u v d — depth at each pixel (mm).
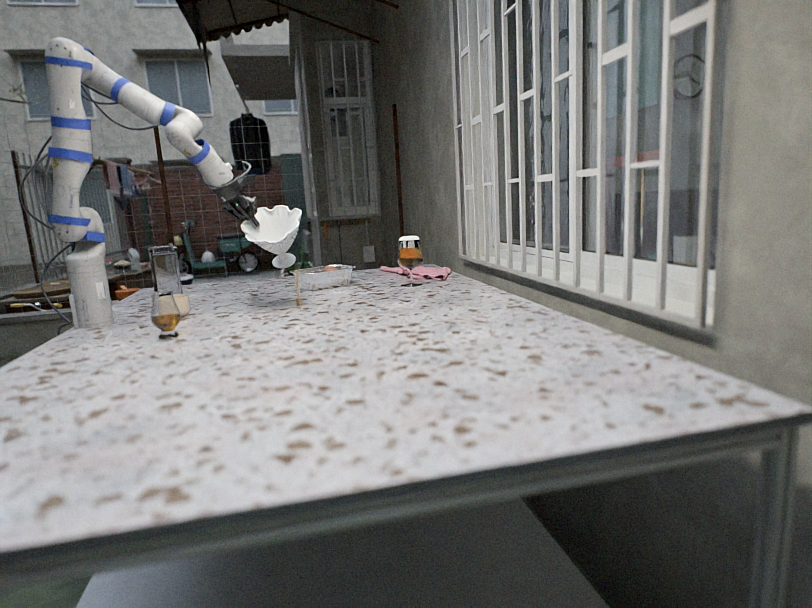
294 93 7801
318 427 733
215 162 1491
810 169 794
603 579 1507
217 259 9754
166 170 9312
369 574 1323
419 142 3075
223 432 734
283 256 1687
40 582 521
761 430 681
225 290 2054
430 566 1339
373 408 789
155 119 1411
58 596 1637
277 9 4253
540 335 1141
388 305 1569
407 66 3180
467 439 670
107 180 5799
